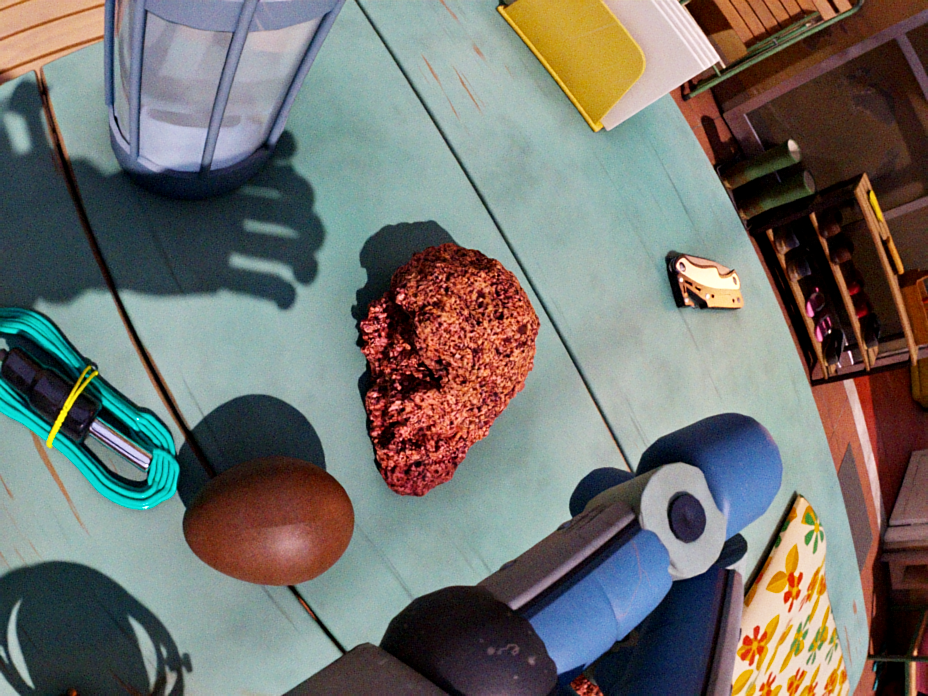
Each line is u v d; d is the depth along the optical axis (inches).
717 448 2.52
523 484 13.13
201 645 8.67
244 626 9.22
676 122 20.42
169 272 9.92
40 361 7.75
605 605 1.97
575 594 1.97
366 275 12.15
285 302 11.09
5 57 16.49
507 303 10.48
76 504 8.08
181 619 8.61
